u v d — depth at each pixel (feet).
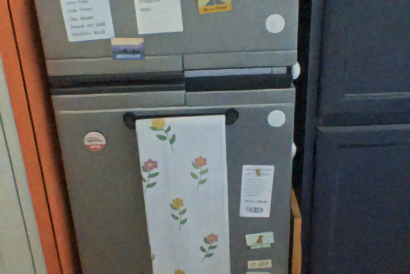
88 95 4.158
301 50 4.887
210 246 4.587
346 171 4.991
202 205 4.397
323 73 4.548
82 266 4.897
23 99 3.867
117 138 4.321
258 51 4.017
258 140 4.336
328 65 4.505
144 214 4.647
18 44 3.691
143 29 3.926
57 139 4.551
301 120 5.026
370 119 4.800
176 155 4.180
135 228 4.712
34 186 4.191
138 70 4.068
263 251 4.830
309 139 4.884
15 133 4.016
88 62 4.038
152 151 4.171
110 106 4.197
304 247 5.424
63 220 4.641
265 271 4.932
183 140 4.129
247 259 4.869
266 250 4.826
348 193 5.098
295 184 5.528
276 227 4.715
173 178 4.265
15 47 3.697
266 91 4.149
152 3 3.843
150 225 4.459
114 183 4.507
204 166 4.235
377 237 5.327
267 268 4.916
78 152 4.375
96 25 3.912
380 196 5.115
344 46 4.433
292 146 4.371
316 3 4.341
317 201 5.108
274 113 4.217
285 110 4.220
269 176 4.483
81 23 3.905
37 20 4.129
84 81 4.106
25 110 3.906
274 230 4.729
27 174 4.143
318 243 5.322
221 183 4.294
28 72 3.876
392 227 5.275
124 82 4.198
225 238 4.525
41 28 3.921
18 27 3.703
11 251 4.501
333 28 4.366
